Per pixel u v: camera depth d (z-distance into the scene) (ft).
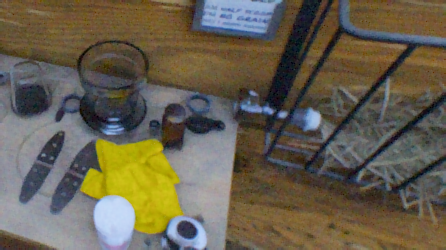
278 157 3.722
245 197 4.240
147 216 2.782
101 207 2.635
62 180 3.061
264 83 3.251
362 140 3.093
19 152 3.270
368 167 2.954
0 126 3.458
